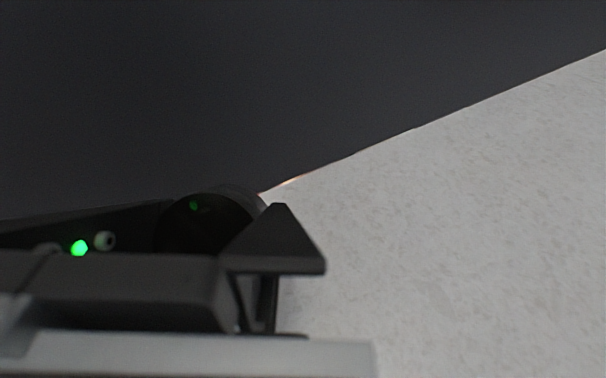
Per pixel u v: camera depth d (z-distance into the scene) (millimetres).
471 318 193
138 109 159
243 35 155
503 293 201
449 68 256
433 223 236
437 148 285
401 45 211
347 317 197
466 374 175
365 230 236
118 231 101
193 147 194
